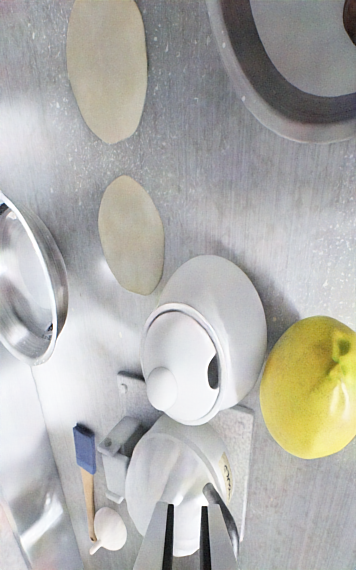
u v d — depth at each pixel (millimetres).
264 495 349
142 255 294
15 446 473
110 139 263
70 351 409
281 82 192
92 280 341
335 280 229
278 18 183
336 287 231
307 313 248
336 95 185
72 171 297
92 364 399
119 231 295
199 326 209
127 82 237
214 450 320
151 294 312
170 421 331
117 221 292
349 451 279
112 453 345
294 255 235
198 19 204
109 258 314
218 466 317
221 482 318
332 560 340
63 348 414
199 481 300
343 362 182
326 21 173
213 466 313
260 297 261
